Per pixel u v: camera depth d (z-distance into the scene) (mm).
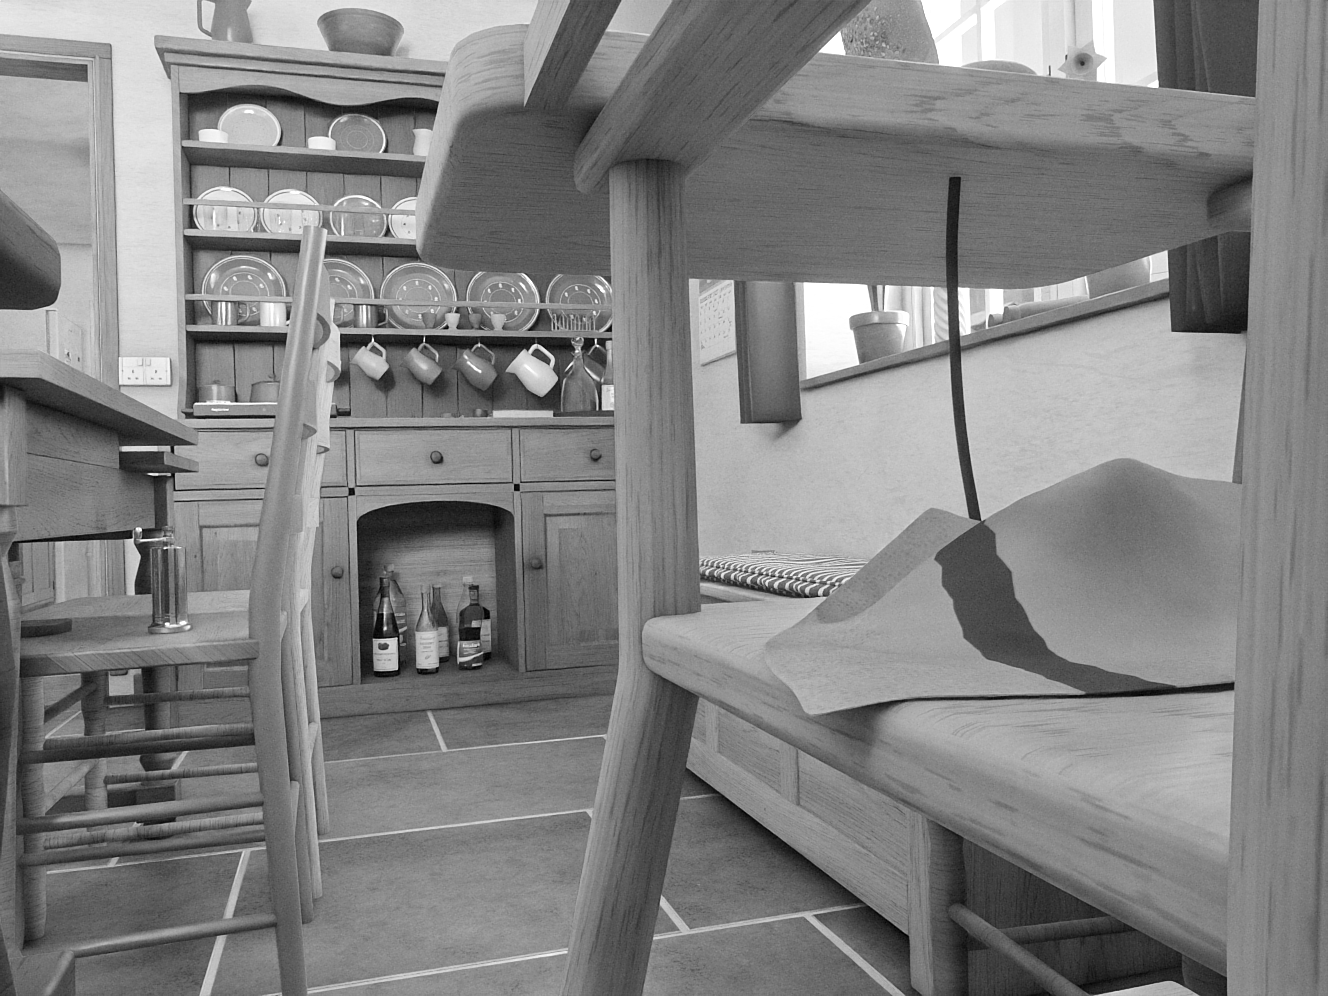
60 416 1295
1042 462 1643
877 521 2159
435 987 1296
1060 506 262
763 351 2494
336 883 1666
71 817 1121
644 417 357
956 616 255
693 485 364
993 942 981
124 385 3265
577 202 476
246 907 1576
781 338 2502
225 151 3199
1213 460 1320
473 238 535
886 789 197
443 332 3356
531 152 406
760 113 385
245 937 1464
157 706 1922
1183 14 1205
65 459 1315
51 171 5409
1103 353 1505
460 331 3372
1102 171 453
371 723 2893
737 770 1809
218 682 2896
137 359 3247
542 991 1277
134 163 3288
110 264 3253
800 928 1440
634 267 358
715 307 3034
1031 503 267
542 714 2948
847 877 1414
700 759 2000
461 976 1324
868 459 2189
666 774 362
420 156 3344
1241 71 1146
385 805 2094
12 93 4402
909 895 1257
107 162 3255
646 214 357
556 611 3177
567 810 2023
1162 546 273
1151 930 133
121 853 1449
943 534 333
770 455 2692
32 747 1477
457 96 374
